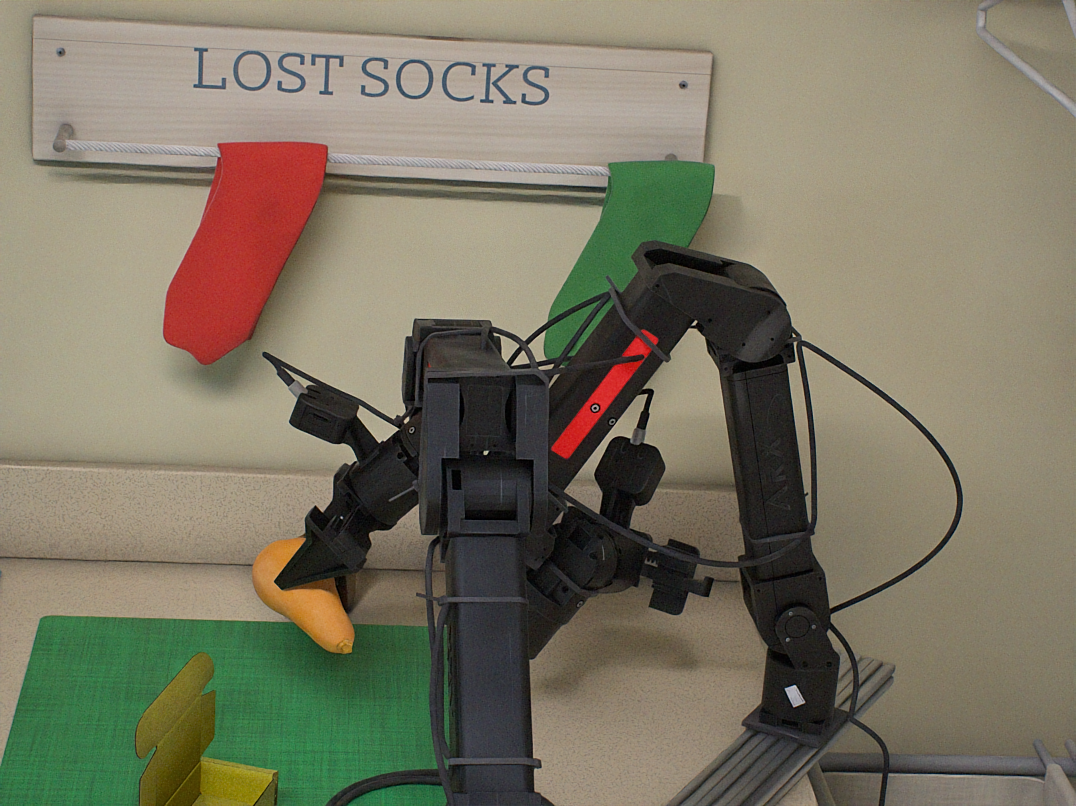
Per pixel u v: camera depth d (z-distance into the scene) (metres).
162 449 2.372
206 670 1.953
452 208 2.309
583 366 1.798
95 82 2.230
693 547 2.116
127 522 2.373
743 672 2.253
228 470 2.371
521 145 2.276
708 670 2.252
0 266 2.299
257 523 2.383
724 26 2.267
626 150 2.284
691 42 2.270
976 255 2.359
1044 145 2.326
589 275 2.256
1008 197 2.341
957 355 2.393
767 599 2.043
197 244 2.225
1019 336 2.390
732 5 2.260
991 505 2.450
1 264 2.299
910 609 2.483
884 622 2.486
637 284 1.967
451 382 1.759
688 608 2.374
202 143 2.256
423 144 2.269
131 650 2.211
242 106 2.246
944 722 2.529
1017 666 2.513
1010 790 2.441
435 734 1.635
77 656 2.193
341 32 2.236
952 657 2.505
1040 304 2.380
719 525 2.416
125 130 2.247
